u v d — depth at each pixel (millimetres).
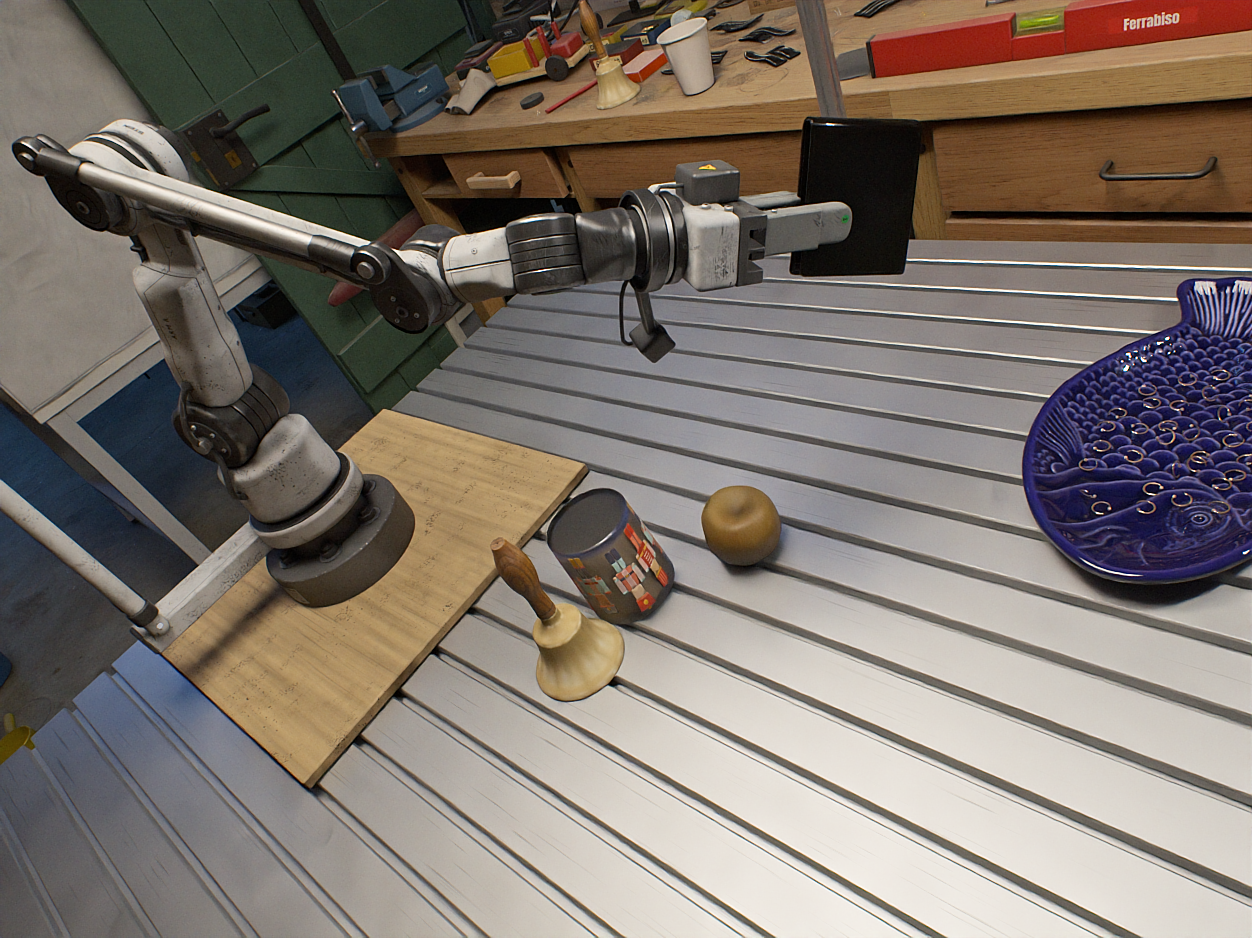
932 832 521
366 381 2261
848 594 687
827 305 981
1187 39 865
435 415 1129
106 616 2553
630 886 565
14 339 1822
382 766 720
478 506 918
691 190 559
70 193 598
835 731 592
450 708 738
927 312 902
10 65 1733
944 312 891
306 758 738
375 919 616
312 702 787
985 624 610
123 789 816
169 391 3751
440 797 676
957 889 493
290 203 2054
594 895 569
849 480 763
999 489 694
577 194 1637
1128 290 813
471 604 822
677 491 848
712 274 558
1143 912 454
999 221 1100
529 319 1236
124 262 1942
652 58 1467
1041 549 638
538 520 869
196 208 552
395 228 2190
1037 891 484
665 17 1664
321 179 2085
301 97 2014
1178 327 709
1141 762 514
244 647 887
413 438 1077
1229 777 485
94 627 2532
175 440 3332
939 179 1107
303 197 2078
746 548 697
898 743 581
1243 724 513
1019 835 502
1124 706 534
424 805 673
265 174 1977
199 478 3008
